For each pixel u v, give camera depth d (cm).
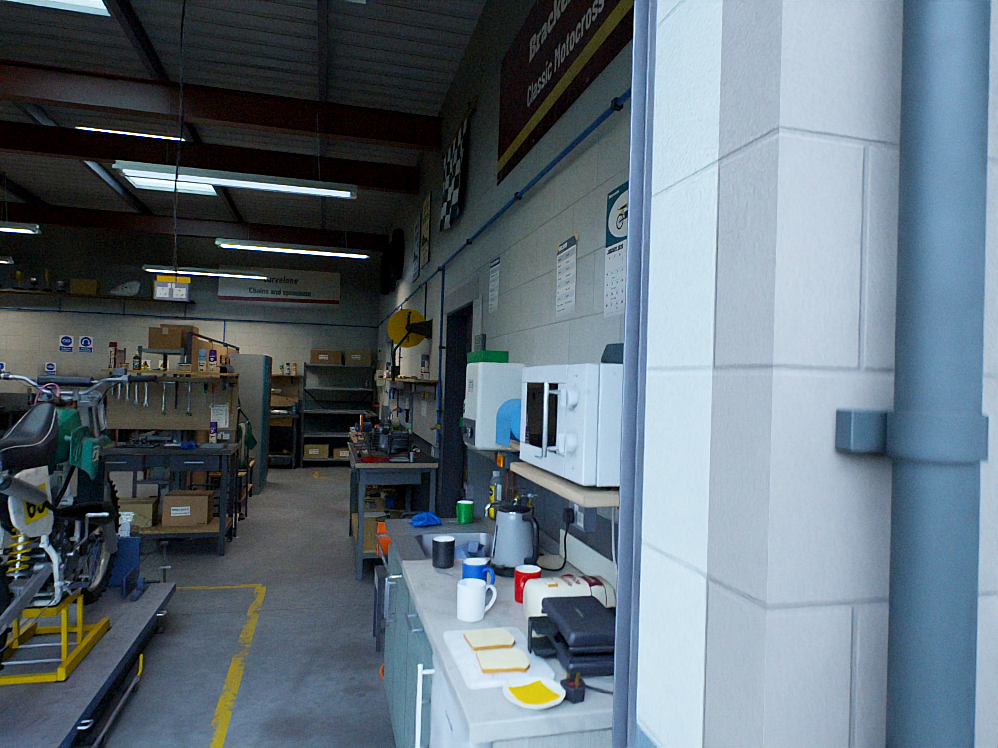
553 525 263.5
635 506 87.8
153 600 387.7
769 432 61.9
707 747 69.8
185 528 559.3
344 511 758.3
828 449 63.2
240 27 457.1
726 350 69.0
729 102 70.1
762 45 65.0
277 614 426.5
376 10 430.4
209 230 974.0
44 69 494.9
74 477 931.9
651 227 86.1
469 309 456.6
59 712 258.6
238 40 475.1
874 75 64.8
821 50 63.3
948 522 56.2
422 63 500.7
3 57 513.2
